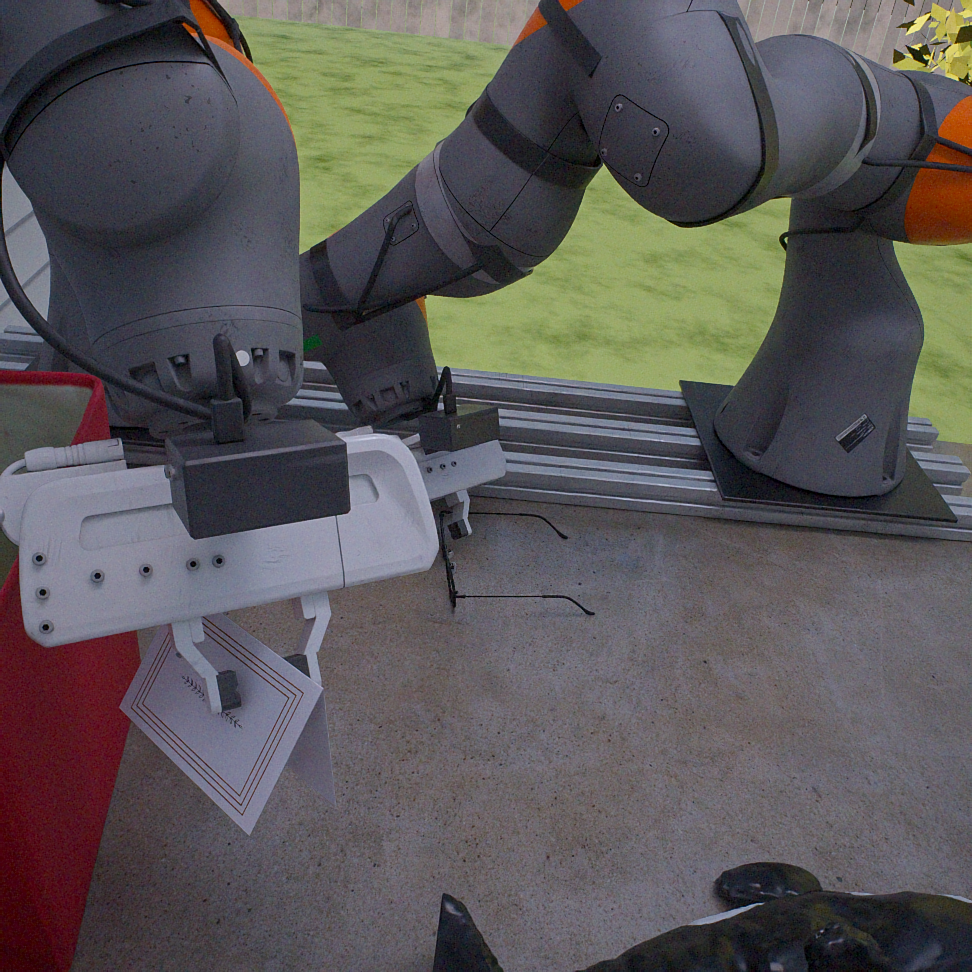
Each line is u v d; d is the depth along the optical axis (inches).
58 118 14.41
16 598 17.75
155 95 14.53
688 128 24.06
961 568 41.08
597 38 24.98
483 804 27.78
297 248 18.19
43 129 14.48
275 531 17.42
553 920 24.85
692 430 45.53
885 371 39.40
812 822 28.52
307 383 46.98
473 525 39.55
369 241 31.91
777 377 41.48
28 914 19.97
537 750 29.76
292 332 17.50
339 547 17.89
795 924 21.89
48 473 16.37
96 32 14.21
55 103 14.39
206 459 13.74
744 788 29.38
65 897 21.49
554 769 29.19
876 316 38.68
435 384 36.62
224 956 22.92
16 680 17.89
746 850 27.41
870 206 33.05
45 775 19.82
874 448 40.93
